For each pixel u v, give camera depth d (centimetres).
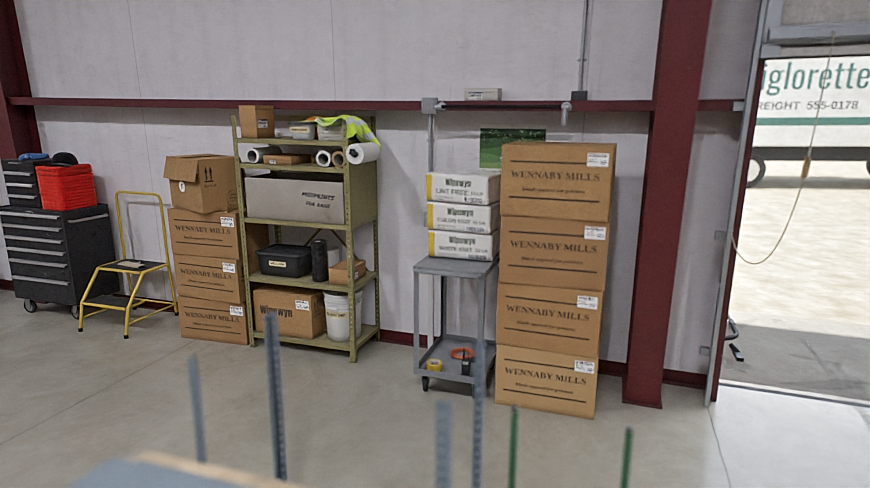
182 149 470.6
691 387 377.1
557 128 370.4
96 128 494.1
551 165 309.2
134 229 507.6
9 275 572.7
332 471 287.9
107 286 507.9
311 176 431.4
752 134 318.8
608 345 393.5
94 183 489.8
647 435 321.6
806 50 297.5
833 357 426.5
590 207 307.0
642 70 346.7
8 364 408.6
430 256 360.9
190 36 442.9
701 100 322.7
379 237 431.2
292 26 413.6
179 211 426.4
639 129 354.9
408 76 394.4
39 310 514.8
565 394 338.1
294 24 412.8
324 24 405.4
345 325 414.4
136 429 326.0
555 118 369.4
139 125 478.8
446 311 427.6
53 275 481.6
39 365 406.7
